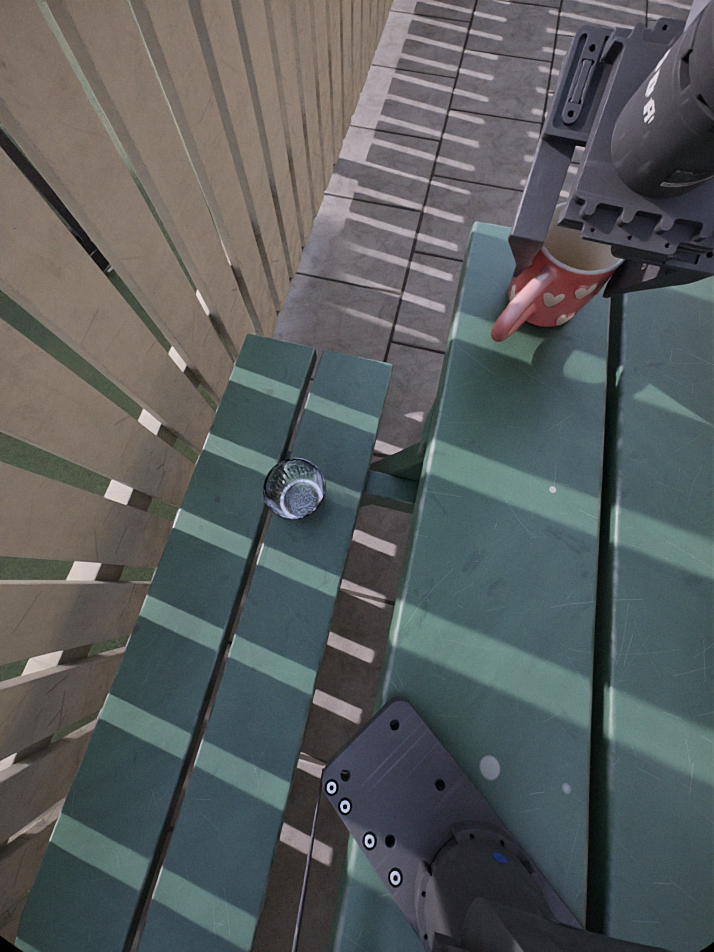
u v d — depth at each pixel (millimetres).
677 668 262
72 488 510
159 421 699
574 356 338
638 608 273
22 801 556
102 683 678
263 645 526
